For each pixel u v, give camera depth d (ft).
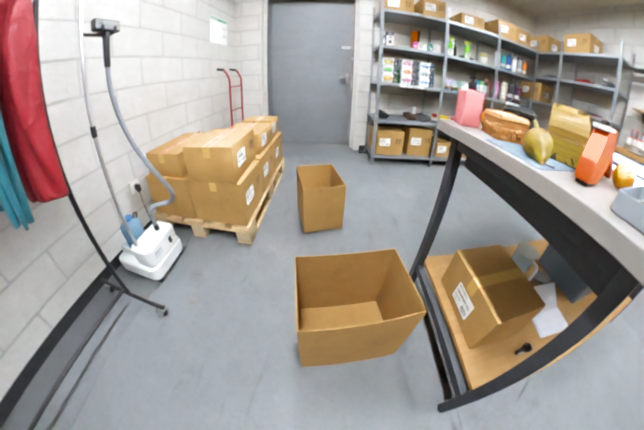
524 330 1.544
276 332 2.580
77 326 1.633
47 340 1.033
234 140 3.962
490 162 1.658
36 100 0.812
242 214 4.109
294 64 9.446
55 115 1.824
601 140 0.648
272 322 2.735
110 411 0.827
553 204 0.830
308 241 4.532
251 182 4.447
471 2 6.890
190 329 2.379
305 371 2.041
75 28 1.806
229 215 4.148
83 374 1.049
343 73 9.510
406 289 2.166
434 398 1.502
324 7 8.319
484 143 1.589
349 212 5.565
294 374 1.993
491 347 1.518
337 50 9.102
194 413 1.265
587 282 0.623
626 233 0.335
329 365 2.128
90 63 2.332
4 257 0.834
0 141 0.516
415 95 8.940
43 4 1.075
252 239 4.373
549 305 1.678
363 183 7.073
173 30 4.476
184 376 1.685
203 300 2.922
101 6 2.158
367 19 7.794
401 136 8.209
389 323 1.689
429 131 8.094
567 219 0.782
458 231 4.648
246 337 2.444
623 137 3.035
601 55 2.998
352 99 9.481
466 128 2.044
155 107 4.389
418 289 3.258
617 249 0.360
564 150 1.098
